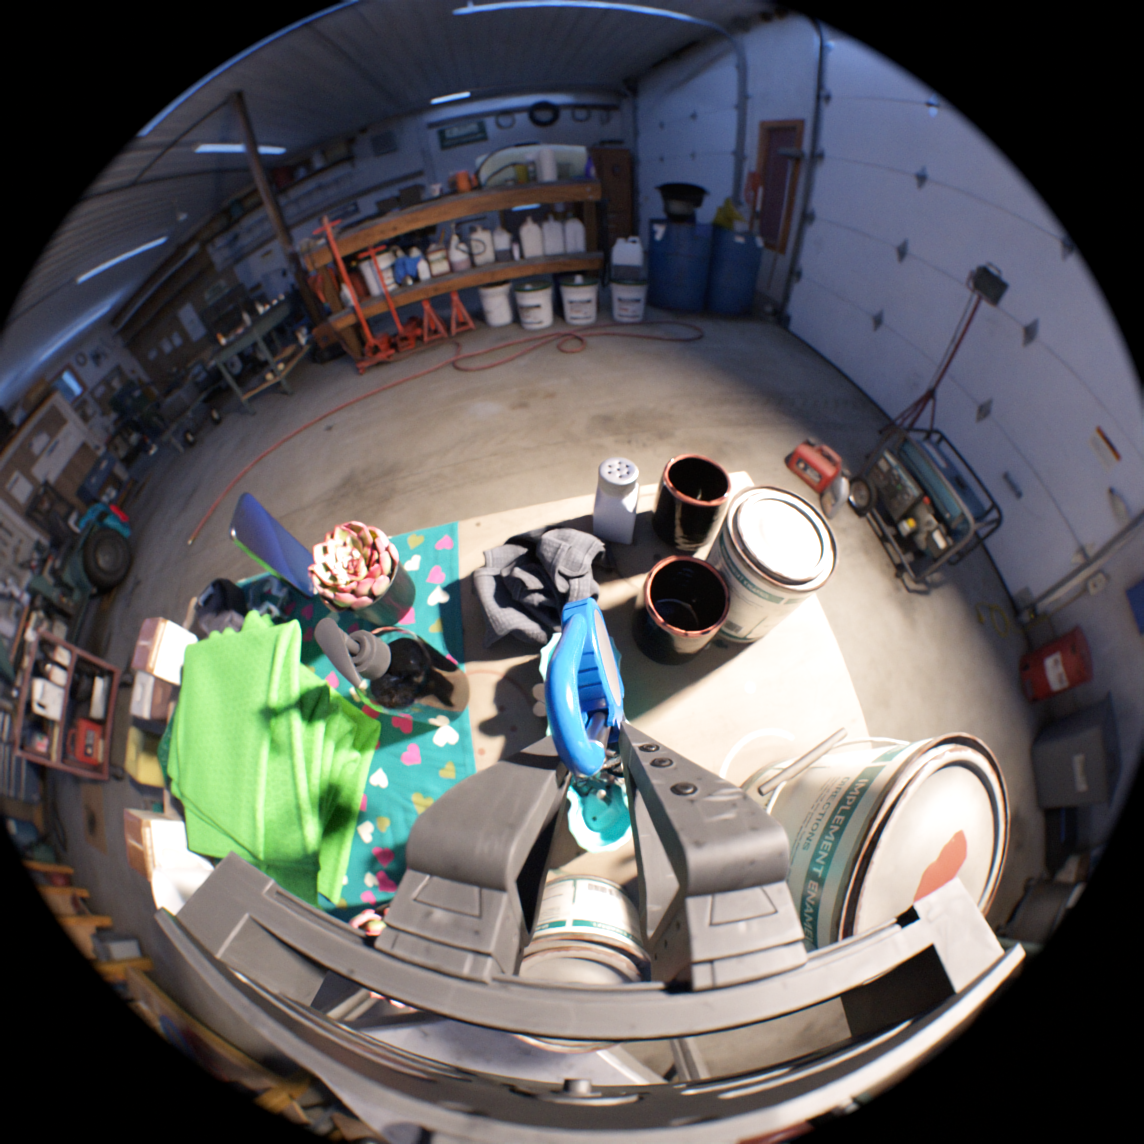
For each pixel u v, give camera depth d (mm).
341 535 314
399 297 2069
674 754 83
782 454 1476
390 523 1438
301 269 1821
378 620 345
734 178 1747
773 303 2417
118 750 833
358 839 249
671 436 1569
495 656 344
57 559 848
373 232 1522
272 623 356
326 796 234
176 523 1816
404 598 355
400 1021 158
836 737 193
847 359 1842
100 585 1318
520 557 352
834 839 105
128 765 508
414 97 1550
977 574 1011
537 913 63
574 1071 111
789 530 248
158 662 261
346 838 242
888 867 75
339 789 254
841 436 1549
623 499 340
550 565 318
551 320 2390
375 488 1571
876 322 1399
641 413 1676
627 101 2133
